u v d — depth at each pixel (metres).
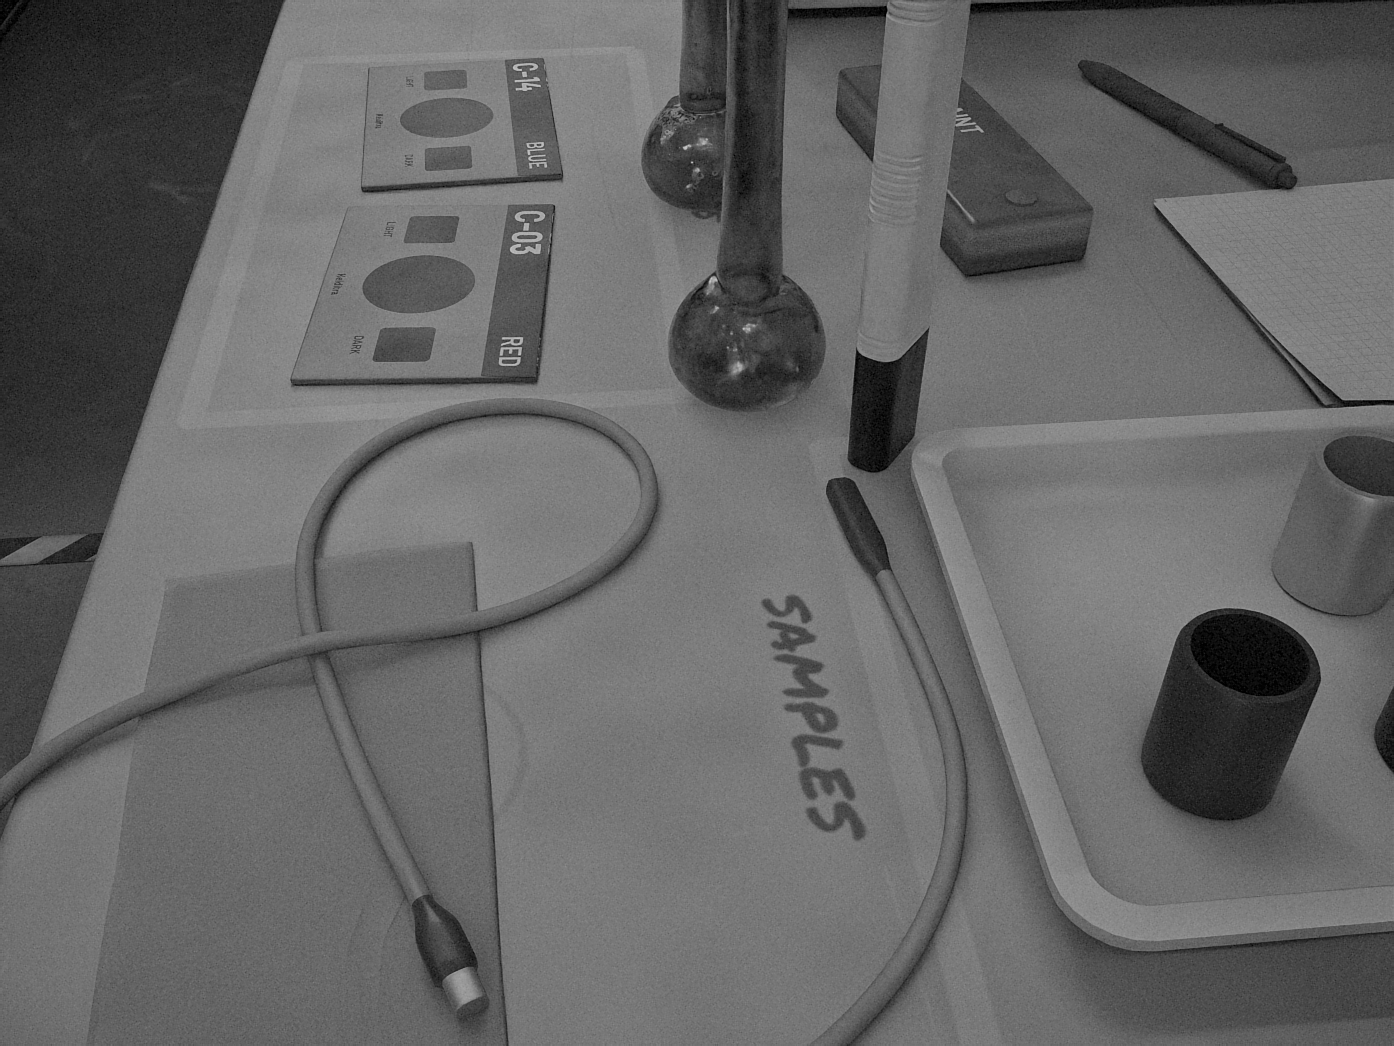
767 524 0.438
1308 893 0.311
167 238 2.170
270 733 0.370
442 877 0.337
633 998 0.315
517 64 0.694
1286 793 0.355
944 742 0.366
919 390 0.458
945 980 0.319
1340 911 0.308
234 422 0.476
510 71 0.688
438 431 0.473
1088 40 0.729
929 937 0.323
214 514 0.440
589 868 0.341
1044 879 0.340
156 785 0.356
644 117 0.657
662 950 0.324
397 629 0.389
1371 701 0.378
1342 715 0.375
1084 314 0.531
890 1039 0.308
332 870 0.338
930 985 0.318
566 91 0.678
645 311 0.530
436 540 0.431
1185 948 0.305
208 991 0.313
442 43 0.721
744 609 0.409
